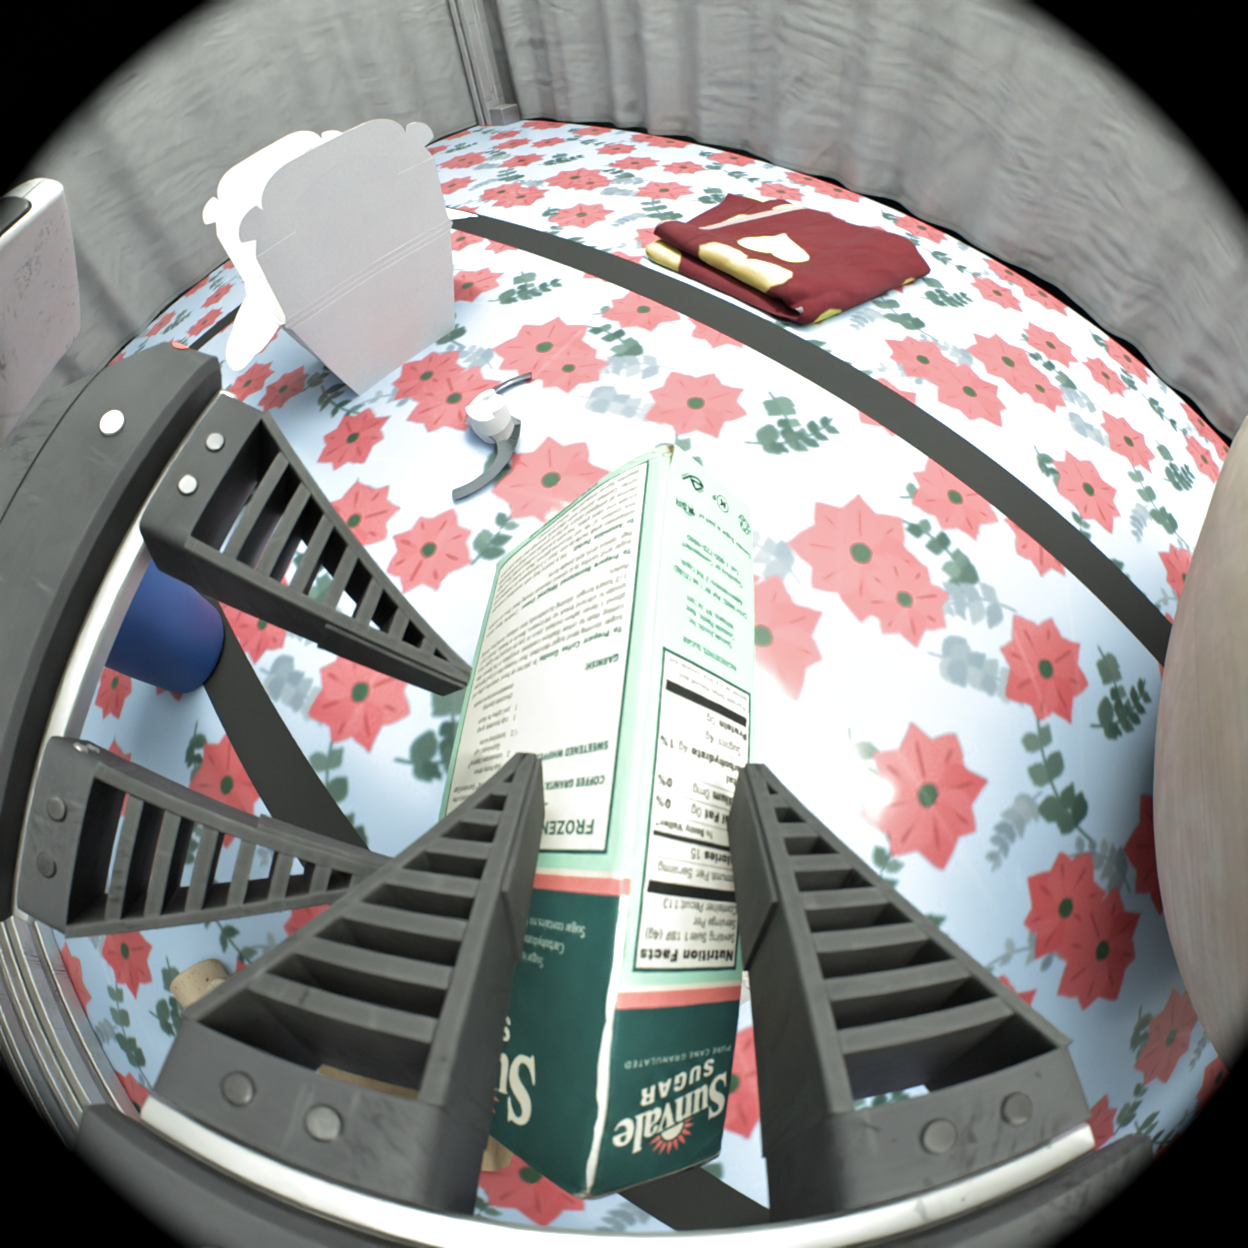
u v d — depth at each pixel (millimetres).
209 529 96
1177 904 110
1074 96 184
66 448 65
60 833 57
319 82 446
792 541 276
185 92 309
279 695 268
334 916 62
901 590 259
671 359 339
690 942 94
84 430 68
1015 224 350
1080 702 224
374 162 215
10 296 54
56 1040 142
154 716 270
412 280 311
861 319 349
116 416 72
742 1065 181
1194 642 122
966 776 219
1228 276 179
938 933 61
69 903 55
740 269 346
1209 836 93
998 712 229
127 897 65
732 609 137
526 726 131
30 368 79
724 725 120
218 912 74
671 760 106
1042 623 244
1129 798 199
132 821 68
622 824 95
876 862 210
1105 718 218
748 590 145
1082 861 192
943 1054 51
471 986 55
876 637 251
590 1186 61
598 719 112
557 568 151
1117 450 287
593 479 303
